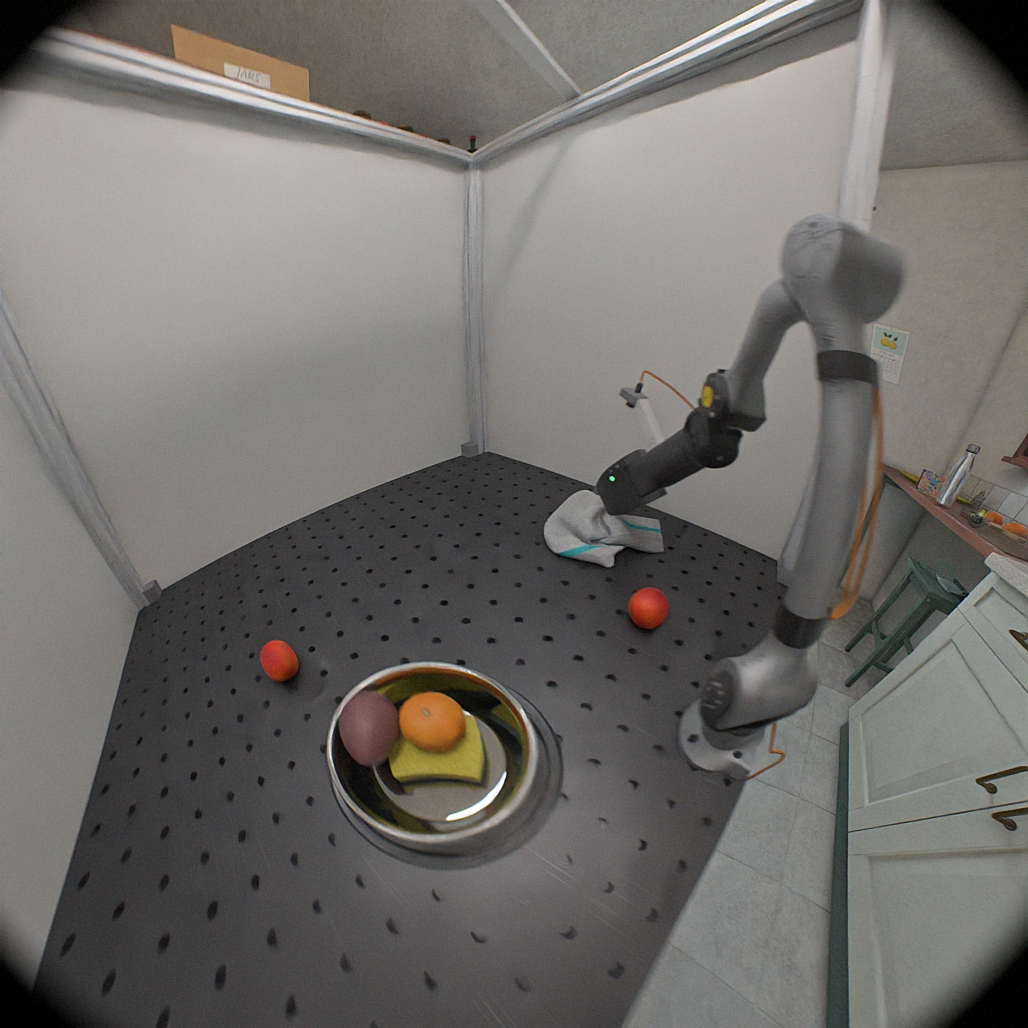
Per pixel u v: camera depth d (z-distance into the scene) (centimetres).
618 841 16.4
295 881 10.2
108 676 17.8
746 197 22.9
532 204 52.0
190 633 33.4
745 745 20.1
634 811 19.0
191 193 17.1
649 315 51.2
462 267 72.1
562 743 27.3
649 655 36.3
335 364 61.5
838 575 13.2
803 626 15.1
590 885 12.7
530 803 19.7
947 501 37.3
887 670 54.6
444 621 43.1
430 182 49.5
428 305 71.4
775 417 41.4
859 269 6.4
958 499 42.6
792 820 38.7
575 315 62.7
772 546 49.9
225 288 32.8
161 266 20.4
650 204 35.9
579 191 43.0
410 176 45.0
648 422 47.4
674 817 17.2
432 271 66.9
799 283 10.4
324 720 27.7
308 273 45.2
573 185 42.7
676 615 41.7
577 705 31.3
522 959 7.5
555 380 74.7
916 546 71.9
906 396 63.4
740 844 39.6
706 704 20.3
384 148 35.4
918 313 43.5
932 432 56.8
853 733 45.2
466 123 65.6
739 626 37.7
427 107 52.0
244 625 38.1
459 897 12.1
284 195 29.5
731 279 35.1
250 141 17.8
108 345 19.0
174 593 40.7
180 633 32.6
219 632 35.5
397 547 58.3
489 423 97.4
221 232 25.4
